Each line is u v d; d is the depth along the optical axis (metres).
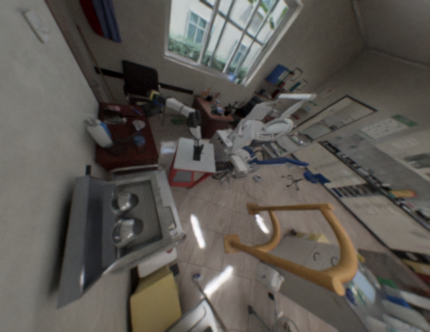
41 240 0.283
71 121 0.520
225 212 1.640
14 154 0.263
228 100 2.708
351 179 2.691
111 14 1.110
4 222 0.222
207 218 1.494
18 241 0.237
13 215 0.238
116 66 1.520
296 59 2.221
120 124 0.877
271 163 1.381
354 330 0.788
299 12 1.559
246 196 1.970
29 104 0.327
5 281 0.207
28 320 0.227
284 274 1.185
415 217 2.128
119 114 0.877
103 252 0.436
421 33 1.555
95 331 0.401
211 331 0.737
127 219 0.524
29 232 0.261
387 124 2.440
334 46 2.201
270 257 0.908
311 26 1.761
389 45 2.064
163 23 1.291
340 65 2.721
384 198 2.353
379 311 0.828
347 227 2.457
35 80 0.366
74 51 1.111
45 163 0.340
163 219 0.577
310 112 3.437
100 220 0.474
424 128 2.135
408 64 2.156
